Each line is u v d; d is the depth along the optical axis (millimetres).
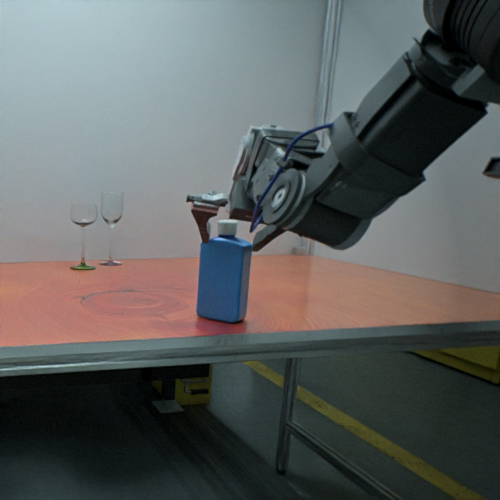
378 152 415
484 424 2154
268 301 1013
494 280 1074
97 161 1491
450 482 1741
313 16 1491
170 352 801
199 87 1487
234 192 680
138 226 1553
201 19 1445
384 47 1329
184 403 2360
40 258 1530
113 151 1491
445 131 390
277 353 831
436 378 2655
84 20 1399
